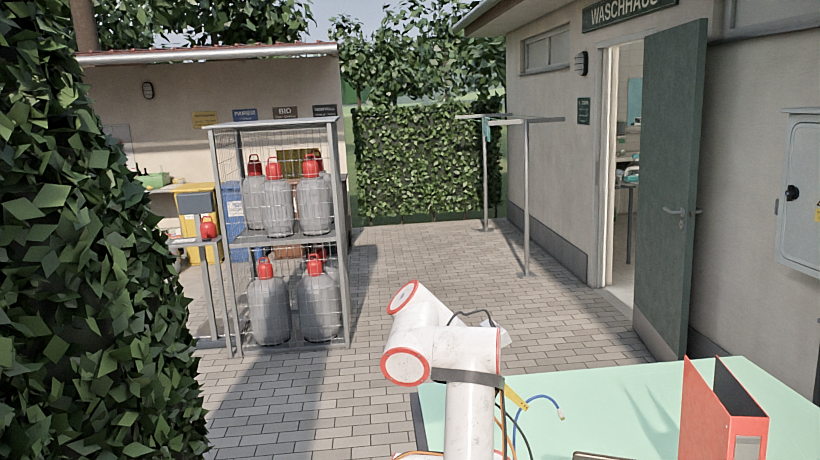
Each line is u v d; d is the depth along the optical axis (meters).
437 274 5.655
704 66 2.846
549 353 3.822
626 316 4.366
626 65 7.417
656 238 3.542
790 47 2.499
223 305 3.921
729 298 3.059
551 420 1.718
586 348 3.865
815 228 2.201
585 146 4.943
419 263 6.064
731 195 2.981
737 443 1.152
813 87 2.386
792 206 2.314
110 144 1.683
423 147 7.632
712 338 3.242
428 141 7.573
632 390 1.862
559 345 3.933
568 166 5.402
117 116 6.809
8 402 1.118
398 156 7.635
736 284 2.991
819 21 2.404
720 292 3.136
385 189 7.725
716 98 3.051
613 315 4.399
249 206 4.195
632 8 3.875
